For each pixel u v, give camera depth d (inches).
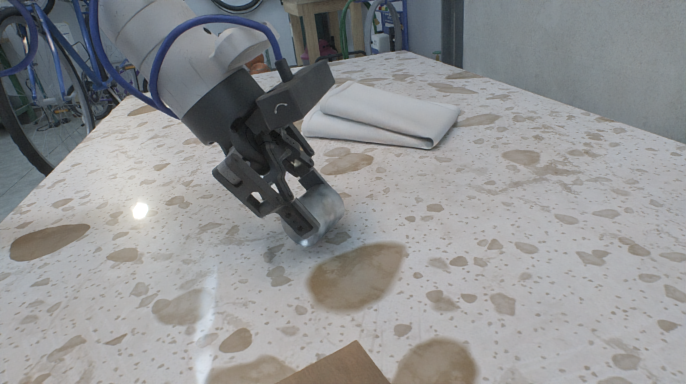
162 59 12.38
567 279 12.72
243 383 10.65
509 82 60.77
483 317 11.74
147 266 15.86
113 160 27.31
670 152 19.53
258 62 173.90
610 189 17.14
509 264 13.65
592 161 19.57
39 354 12.35
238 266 15.22
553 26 49.65
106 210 20.66
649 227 14.57
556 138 22.45
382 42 97.00
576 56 47.17
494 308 12.00
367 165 21.98
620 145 20.80
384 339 11.44
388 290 13.19
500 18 59.36
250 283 14.26
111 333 12.81
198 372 11.12
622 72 41.77
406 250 14.96
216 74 13.11
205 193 21.12
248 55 13.24
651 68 38.71
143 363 11.60
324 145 25.33
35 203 22.44
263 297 13.55
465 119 26.75
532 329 11.17
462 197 17.89
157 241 17.43
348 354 11.04
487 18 62.46
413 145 23.09
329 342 11.56
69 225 19.65
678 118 37.27
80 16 82.00
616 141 21.28
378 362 10.78
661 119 38.88
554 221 15.54
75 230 19.13
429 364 10.55
